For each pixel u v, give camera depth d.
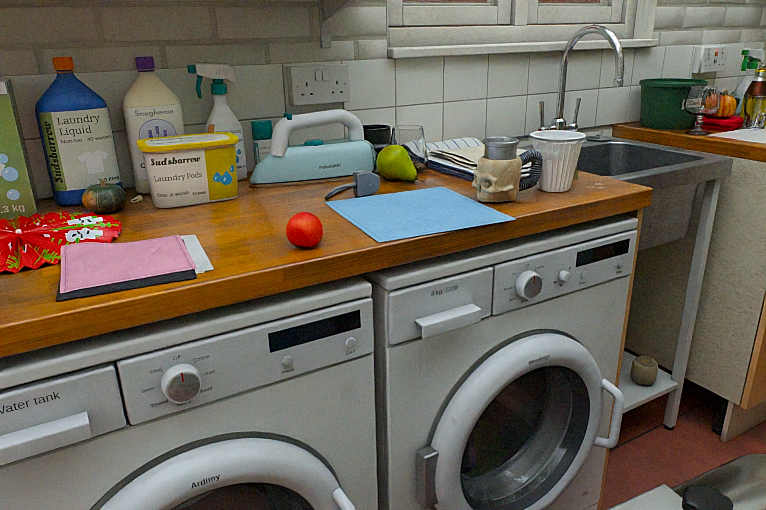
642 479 1.714
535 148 1.175
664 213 1.593
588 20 1.909
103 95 1.202
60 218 1.041
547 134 1.219
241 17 1.294
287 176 1.270
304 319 0.884
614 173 1.882
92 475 0.795
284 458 0.897
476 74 1.642
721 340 1.794
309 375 0.924
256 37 1.324
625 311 1.313
